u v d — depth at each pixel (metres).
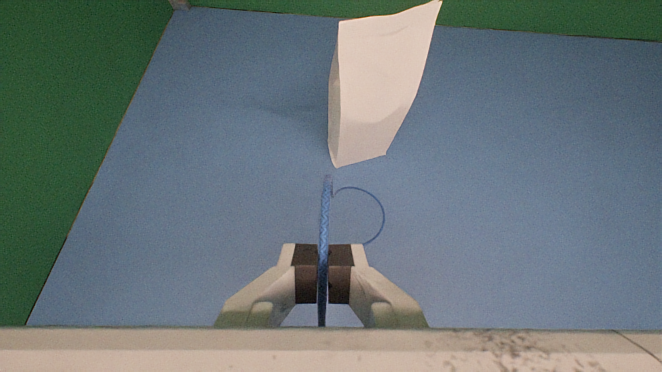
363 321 0.079
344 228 0.392
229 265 0.374
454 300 0.355
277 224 0.395
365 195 0.411
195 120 0.464
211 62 0.513
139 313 0.352
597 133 0.449
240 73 0.502
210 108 0.473
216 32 0.542
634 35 0.519
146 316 0.350
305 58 0.515
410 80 0.266
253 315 0.060
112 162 0.434
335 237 0.387
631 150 0.437
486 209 0.401
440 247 0.381
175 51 0.524
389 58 0.236
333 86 0.297
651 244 0.381
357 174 0.424
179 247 0.383
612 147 0.439
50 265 0.372
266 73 0.502
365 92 0.263
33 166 0.338
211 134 0.453
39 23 0.328
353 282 0.081
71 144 0.382
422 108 0.470
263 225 0.394
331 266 0.081
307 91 0.486
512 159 0.432
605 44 0.523
